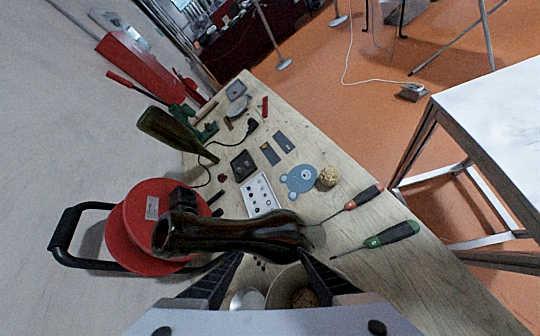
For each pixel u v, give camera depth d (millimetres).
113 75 444
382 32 1714
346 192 334
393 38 1591
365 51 1711
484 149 273
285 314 55
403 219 265
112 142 496
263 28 2548
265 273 342
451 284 200
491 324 163
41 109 350
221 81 2878
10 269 190
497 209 638
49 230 252
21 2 468
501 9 1109
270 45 3094
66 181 321
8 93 302
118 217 292
